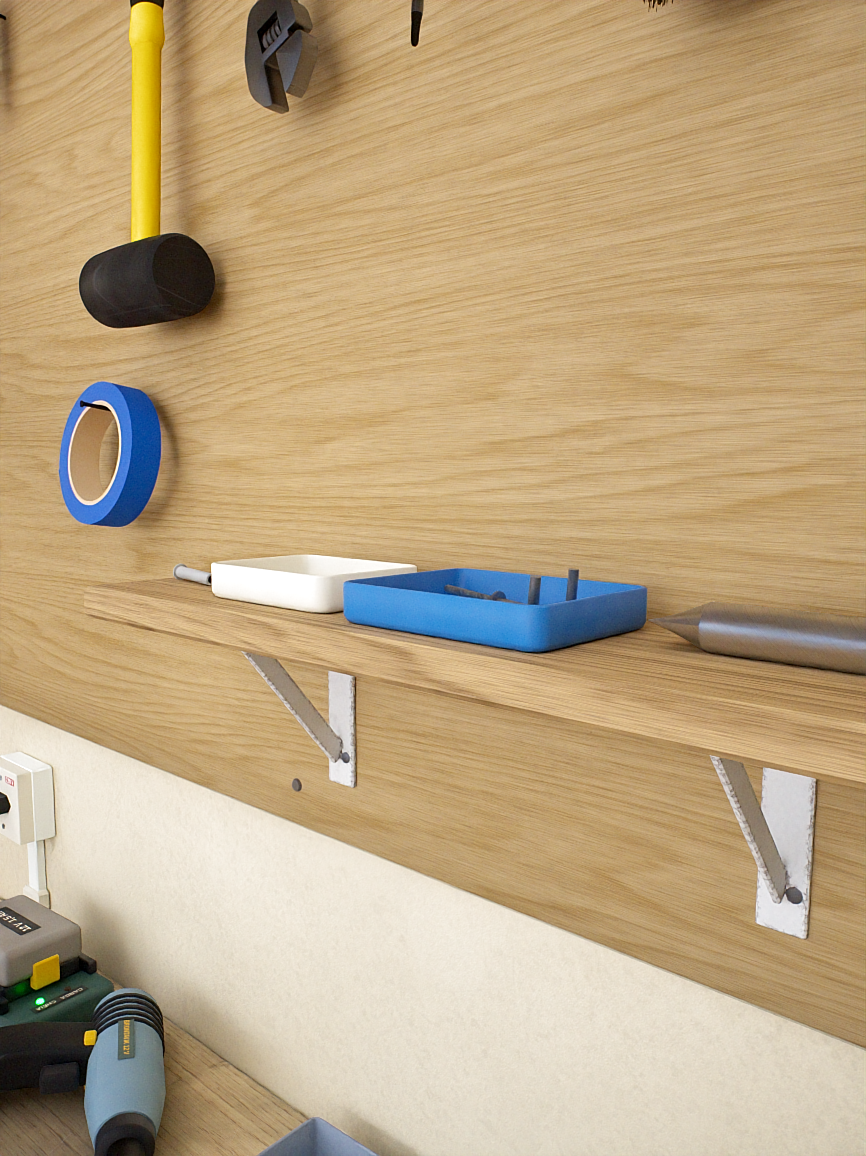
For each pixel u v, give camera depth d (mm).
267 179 634
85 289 683
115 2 740
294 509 645
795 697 310
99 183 778
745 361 423
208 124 672
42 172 842
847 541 400
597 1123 536
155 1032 750
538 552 510
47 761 974
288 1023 729
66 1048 724
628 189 455
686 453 446
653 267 449
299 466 637
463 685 380
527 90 488
